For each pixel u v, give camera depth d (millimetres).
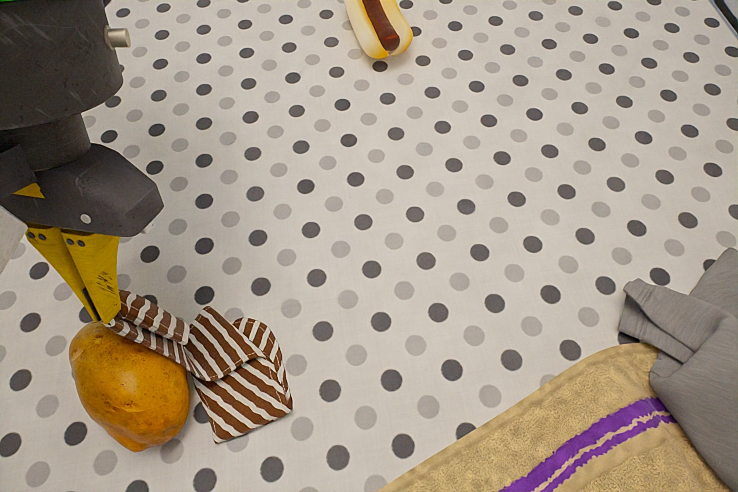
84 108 235
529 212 506
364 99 583
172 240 499
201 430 414
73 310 466
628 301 453
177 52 626
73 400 427
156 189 291
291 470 398
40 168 256
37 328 458
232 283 476
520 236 493
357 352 442
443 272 477
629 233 492
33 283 480
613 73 594
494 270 476
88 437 413
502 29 634
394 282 473
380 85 593
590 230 495
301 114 574
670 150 539
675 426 404
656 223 497
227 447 407
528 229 497
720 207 504
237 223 507
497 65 604
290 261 485
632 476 356
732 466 372
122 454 406
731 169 526
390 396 423
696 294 448
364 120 568
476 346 442
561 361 434
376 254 487
